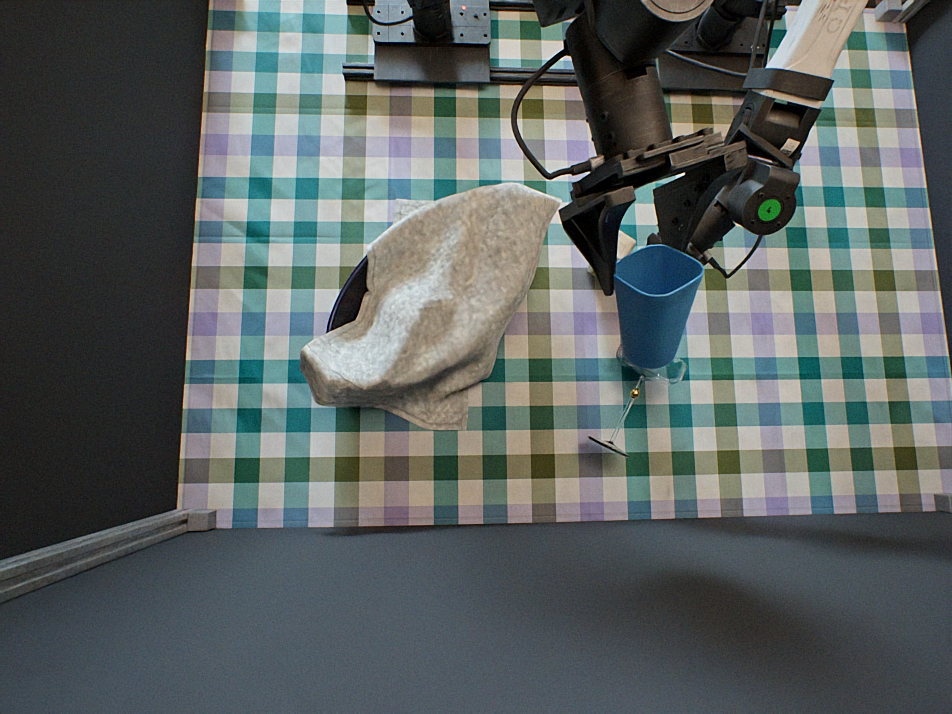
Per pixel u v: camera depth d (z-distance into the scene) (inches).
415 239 29.19
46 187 19.75
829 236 33.32
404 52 32.20
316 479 29.46
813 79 20.50
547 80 33.00
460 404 30.36
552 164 32.87
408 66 32.09
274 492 29.23
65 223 20.69
